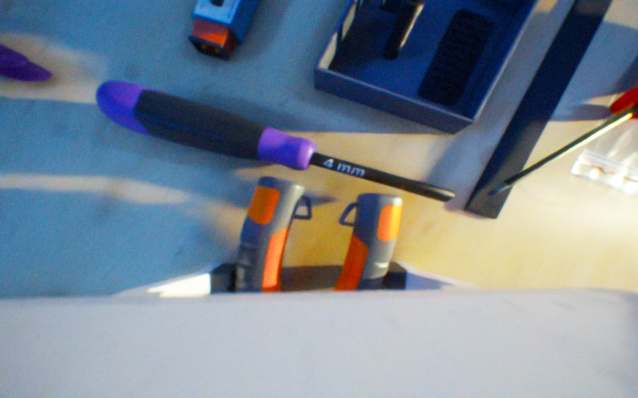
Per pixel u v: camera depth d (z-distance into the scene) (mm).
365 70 101
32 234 96
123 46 95
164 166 99
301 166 87
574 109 110
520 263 112
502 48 98
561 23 108
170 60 97
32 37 93
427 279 78
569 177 112
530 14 91
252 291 79
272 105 101
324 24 101
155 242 100
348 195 105
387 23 101
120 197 98
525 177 102
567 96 110
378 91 89
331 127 103
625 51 111
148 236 99
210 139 79
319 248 105
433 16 102
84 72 95
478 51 102
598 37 110
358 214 81
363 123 104
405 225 107
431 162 107
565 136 111
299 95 101
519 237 111
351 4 87
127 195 98
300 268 104
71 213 97
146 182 98
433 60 103
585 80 110
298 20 100
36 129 95
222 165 100
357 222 82
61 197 96
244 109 100
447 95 102
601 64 110
